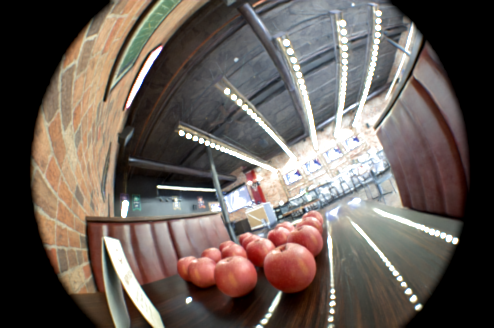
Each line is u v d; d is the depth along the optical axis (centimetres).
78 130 16.8
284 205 934.3
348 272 10.5
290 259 13.3
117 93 55.7
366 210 27.6
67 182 13.1
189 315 10.0
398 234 9.3
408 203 35.9
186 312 10.7
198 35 206.5
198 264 22.1
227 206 1145.4
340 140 823.4
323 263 16.6
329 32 240.1
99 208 69.9
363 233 17.7
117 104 73.7
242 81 415.1
